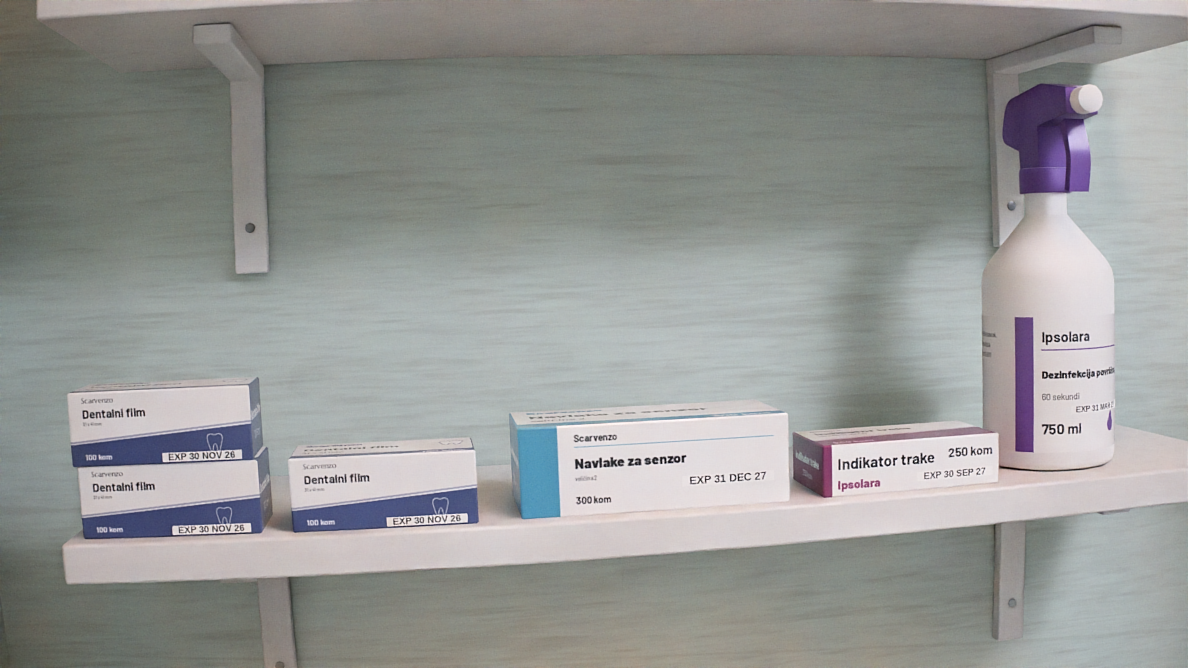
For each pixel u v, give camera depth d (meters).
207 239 0.818
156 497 0.642
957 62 0.897
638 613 0.882
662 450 0.685
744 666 0.898
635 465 0.684
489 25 0.722
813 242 0.887
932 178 0.899
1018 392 0.750
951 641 0.925
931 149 0.898
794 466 0.758
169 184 0.811
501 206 0.849
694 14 0.711
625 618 0.881
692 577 0.887
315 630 0.845
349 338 0.838
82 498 0.635
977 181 0.905
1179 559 0.956
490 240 0.849
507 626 0.867
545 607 0.871
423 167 0.839
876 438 0.719
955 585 0.922
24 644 0.811
